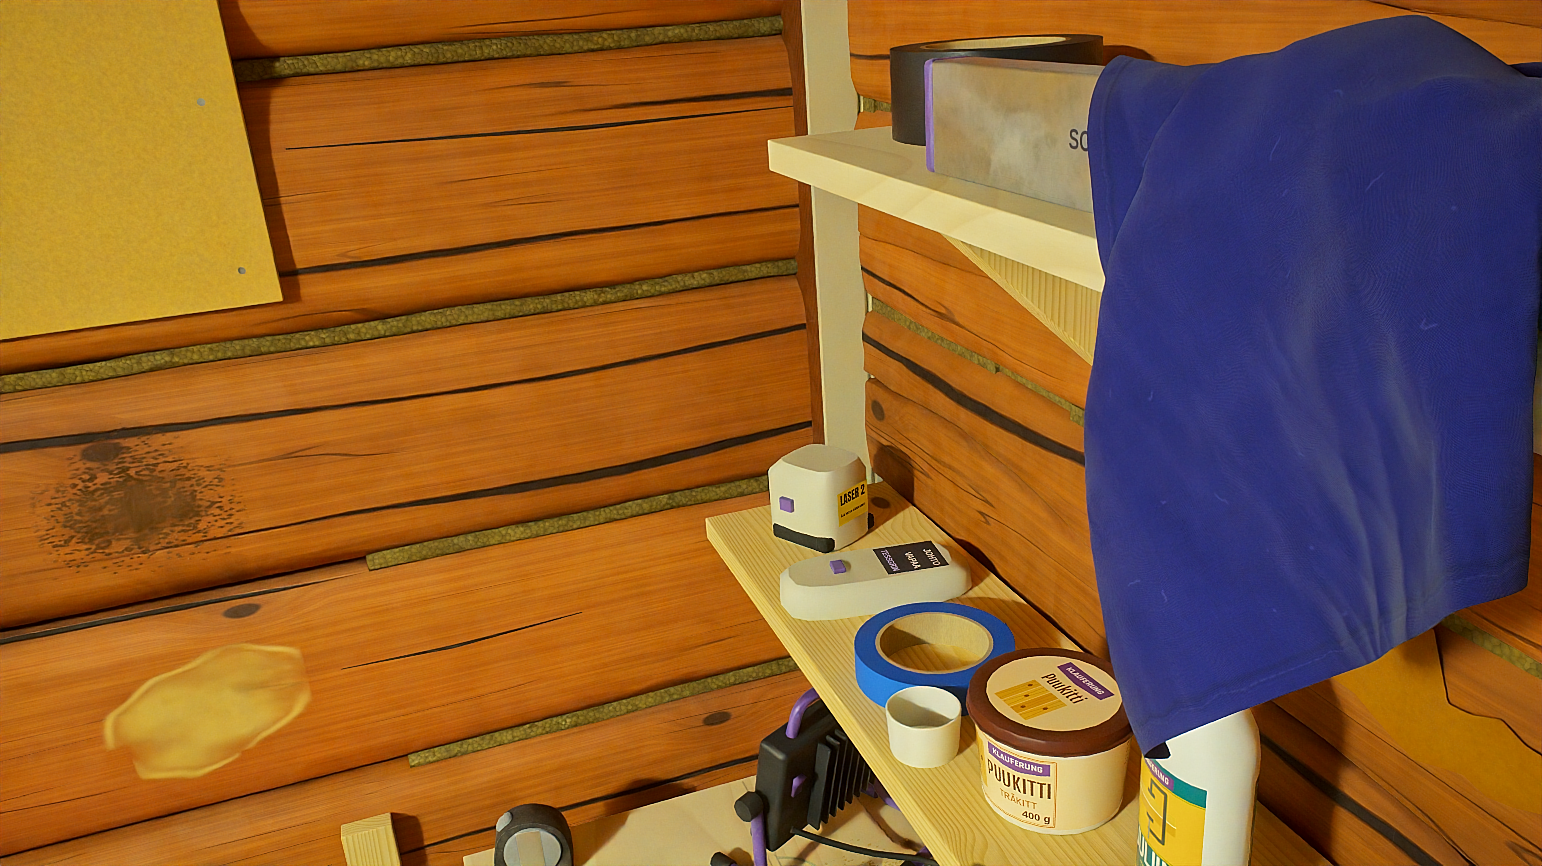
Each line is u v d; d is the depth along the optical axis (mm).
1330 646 324
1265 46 585
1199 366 346
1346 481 299
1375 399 284
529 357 1095
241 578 1091
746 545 1046
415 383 1067
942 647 869
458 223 1035
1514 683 522
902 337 1078
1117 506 370
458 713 1185
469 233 1040
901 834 1150
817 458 1029
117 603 1060
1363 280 285
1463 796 553
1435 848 576
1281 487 325
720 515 1108
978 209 473
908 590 918
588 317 1114
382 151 996
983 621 851
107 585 1034
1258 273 328
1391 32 320
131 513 1018
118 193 928
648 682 1252
